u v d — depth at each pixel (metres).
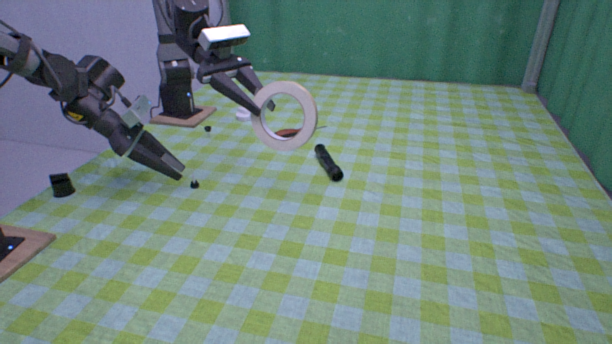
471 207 0.717
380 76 1.412
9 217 0.713
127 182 0.812
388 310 0.520
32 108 2.757
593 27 0.910
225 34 0.666
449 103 1.177
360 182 0.798
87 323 0.510
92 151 2.781
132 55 2.317
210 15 2.064
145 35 2.230
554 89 1.086
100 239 0.655
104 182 0.813
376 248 0.625
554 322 0.500
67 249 0.635
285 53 1.450
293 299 0.538
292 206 0.729
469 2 1.230
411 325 0.499
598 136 0.835
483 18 1.232
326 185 0.790
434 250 0.619
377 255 0.611
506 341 0.477
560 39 1.128
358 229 0.667
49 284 0.570
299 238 0.649
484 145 0.933
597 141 0.833
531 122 1.045
